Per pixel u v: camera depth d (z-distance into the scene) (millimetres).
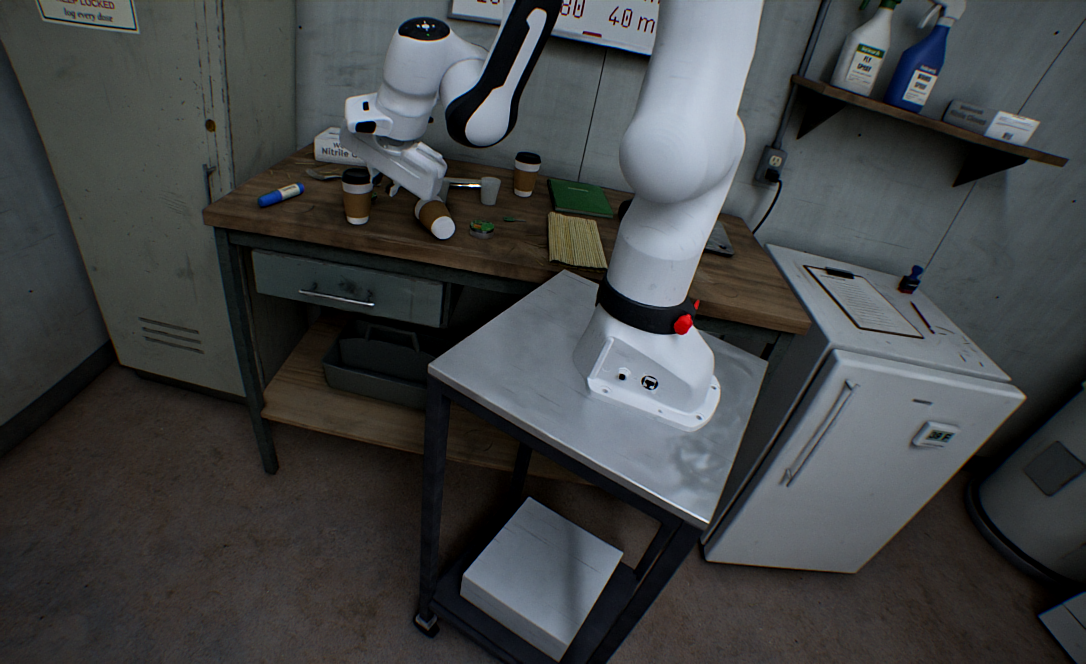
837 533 1336
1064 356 1635
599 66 1299
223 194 1199
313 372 1518
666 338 654
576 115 1379
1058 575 1591
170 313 1437
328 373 1439
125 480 1347
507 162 1471
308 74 1362
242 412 1672
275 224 989
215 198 1207
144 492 1332
